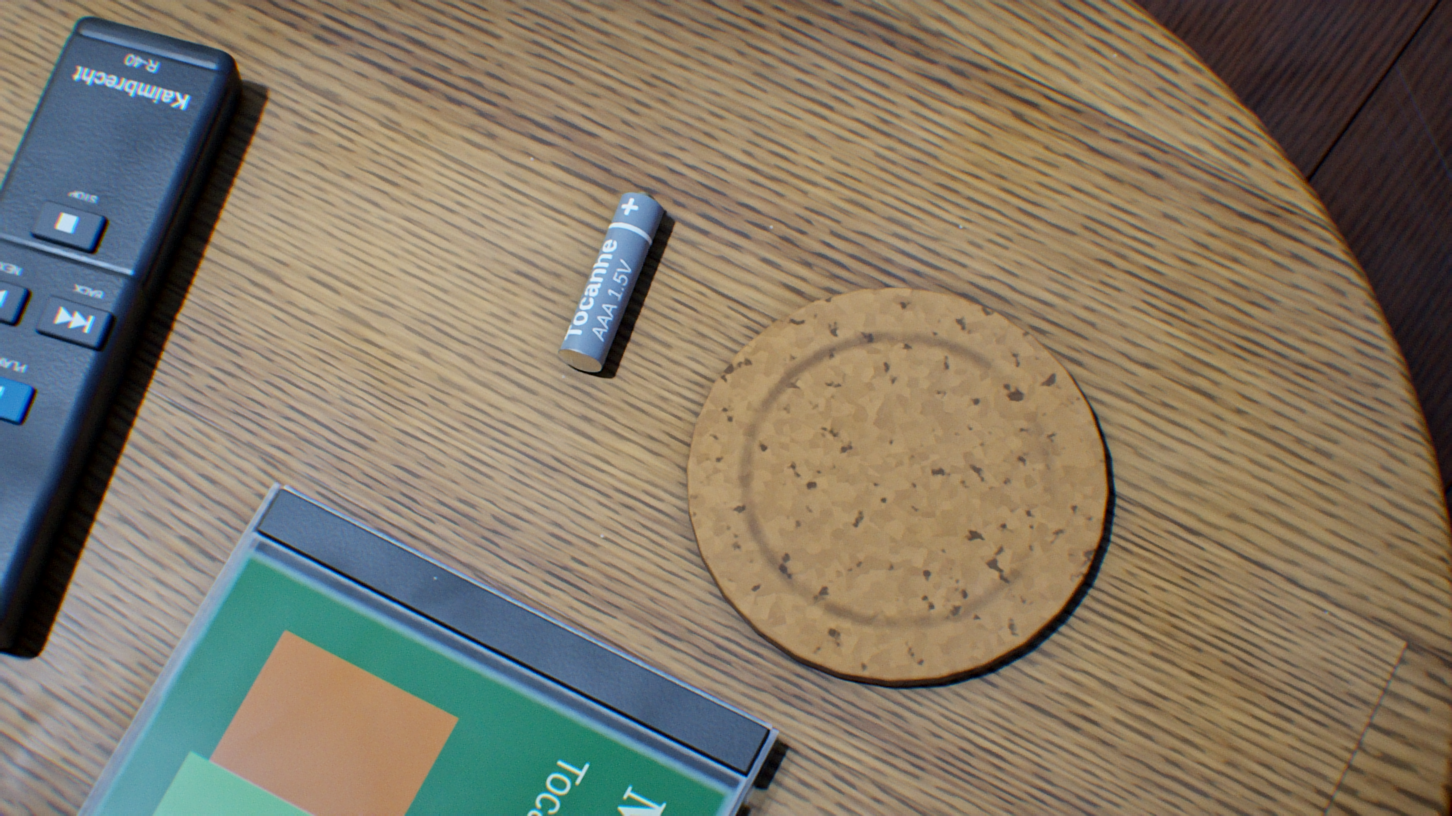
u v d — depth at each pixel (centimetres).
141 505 64.6
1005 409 64.9
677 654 63.2
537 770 61.3
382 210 67.4
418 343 66.1
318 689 62.0
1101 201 67.4
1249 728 62.5
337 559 63.0
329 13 69.5
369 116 68.4
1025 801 61.9
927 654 62.6
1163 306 66.4
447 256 66.9
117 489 64.7
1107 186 67.6
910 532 63.7
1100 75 68.8
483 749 61.4
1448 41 129.3
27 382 63.7
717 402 64.9
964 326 65.6
